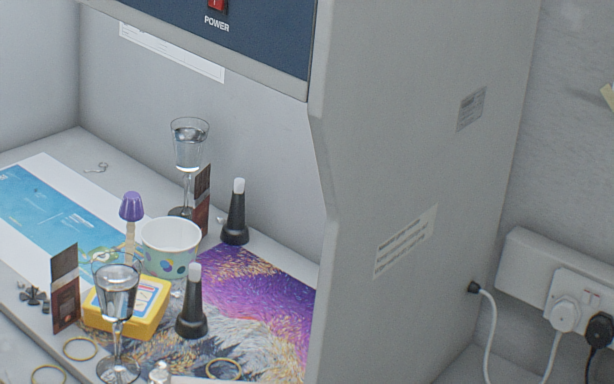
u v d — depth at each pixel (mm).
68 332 1406
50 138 2049
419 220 1129
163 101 1881
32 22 1946
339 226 970
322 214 1616
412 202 1098
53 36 2001
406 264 1138
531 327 1432
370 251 1045
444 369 1386
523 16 1229
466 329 1410
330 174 927
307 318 1485
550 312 1320
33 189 1827
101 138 2066
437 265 1224
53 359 1373
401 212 1082
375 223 1035
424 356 1294
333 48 867
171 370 1338
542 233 1394
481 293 1341
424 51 1016
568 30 1310
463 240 1276
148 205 1808
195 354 1380
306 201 1639
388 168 1022
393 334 1174
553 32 1329
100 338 1398
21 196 1796
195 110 1814
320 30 864
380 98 964
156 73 1882
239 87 1713
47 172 1899
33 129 2021
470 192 1243
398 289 1142
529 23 1254
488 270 1481
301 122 1615
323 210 1613
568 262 1316
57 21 1999
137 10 1056
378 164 1000
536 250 1352
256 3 916
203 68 1774
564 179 1351
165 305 1475
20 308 1452
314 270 1625
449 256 1250
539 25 1345
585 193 1327
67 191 1832
